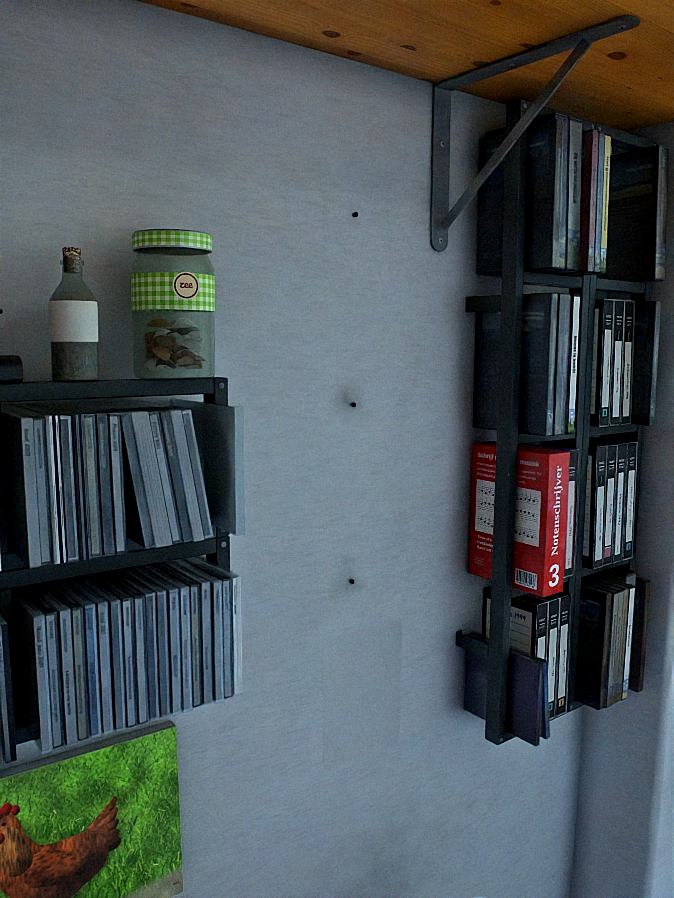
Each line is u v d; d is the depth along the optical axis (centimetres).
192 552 77.2
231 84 83.3
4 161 70.3
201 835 91.7
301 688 98.5
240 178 85.3
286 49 86.9
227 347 86.7
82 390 68.7
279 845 99.2
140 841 84.5
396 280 100.6
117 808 82.5
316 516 96.9
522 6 76.4
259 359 89.4
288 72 87.4
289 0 75.7
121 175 77.2
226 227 84.9
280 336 90.8
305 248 91.5
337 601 100.5
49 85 71.9
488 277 111.0
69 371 67.3
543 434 101.4
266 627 94.2
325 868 104.6
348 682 103.3
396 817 112.0
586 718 138.2
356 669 103.9
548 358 99.9
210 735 91.0
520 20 79.8
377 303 99.1
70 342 67.0
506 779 127.1
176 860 87.5
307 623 97.9
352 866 107.7
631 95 103.5
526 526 104.9
